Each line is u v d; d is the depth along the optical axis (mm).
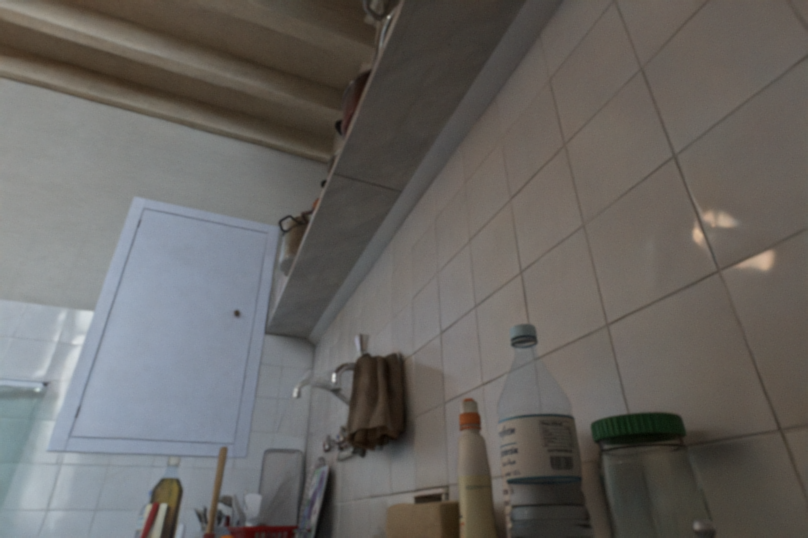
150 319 2066
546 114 793
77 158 2280
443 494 866
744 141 461
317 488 1622
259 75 2413
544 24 845
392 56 932
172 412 1937
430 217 1202
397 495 1080
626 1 658
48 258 2027
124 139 2426
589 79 703
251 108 2717
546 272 716
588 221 650
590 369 596
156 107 2525
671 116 549
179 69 2284
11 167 2137
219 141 2656
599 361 584
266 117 2778
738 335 433
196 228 2346
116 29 2184
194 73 2305
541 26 850
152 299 2108
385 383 1113
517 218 819
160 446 1863
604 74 673
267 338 2245
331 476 1626
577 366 618
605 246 610
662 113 563
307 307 1992
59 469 1716
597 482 553
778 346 400
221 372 2084
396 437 1084
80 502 1697
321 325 2138
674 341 493
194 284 2215
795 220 406
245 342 2187
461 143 1103
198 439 1930
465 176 1049
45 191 2149
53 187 2172
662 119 561
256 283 2341
